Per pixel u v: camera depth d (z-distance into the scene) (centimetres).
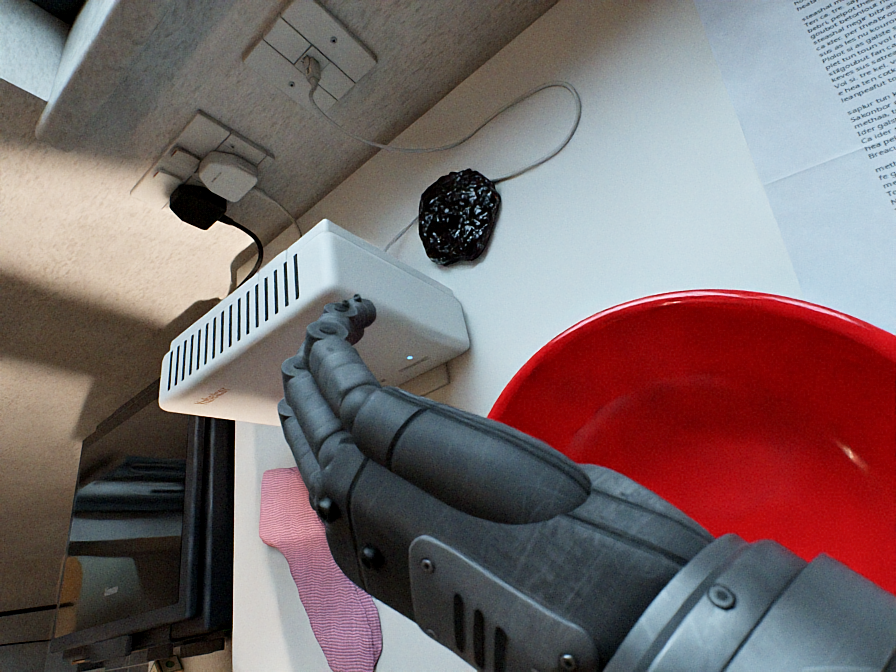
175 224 59.4
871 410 19.6
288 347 30.8
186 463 58.5
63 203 53.6
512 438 9.9
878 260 23.7
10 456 113.1
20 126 45.1
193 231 61.0
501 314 36.7
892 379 16.8
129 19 37.0
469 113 44.9
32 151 47.5
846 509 21.0
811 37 28.4
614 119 35.1
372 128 52.6
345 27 42.6
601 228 33.5
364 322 15.7
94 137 47.5
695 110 31.6
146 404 70.1
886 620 6.6
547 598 8.5
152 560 57.2
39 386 87.5
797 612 6.6
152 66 42.7
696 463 25.1
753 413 23.8
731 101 30.2
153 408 68.1
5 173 49.1
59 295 66.9
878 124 25.2
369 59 44.8
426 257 43.3
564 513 8.9
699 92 31.7
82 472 77.9
